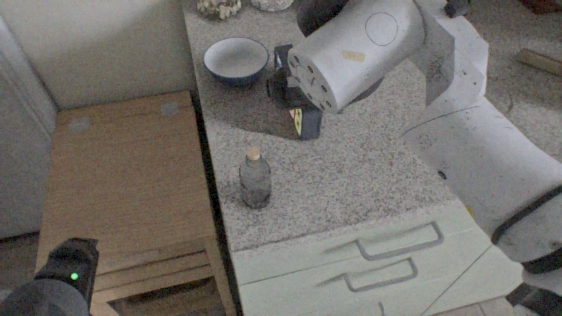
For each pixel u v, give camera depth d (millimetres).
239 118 622
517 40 749
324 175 554
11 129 1088
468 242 746
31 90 923
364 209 520
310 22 363
